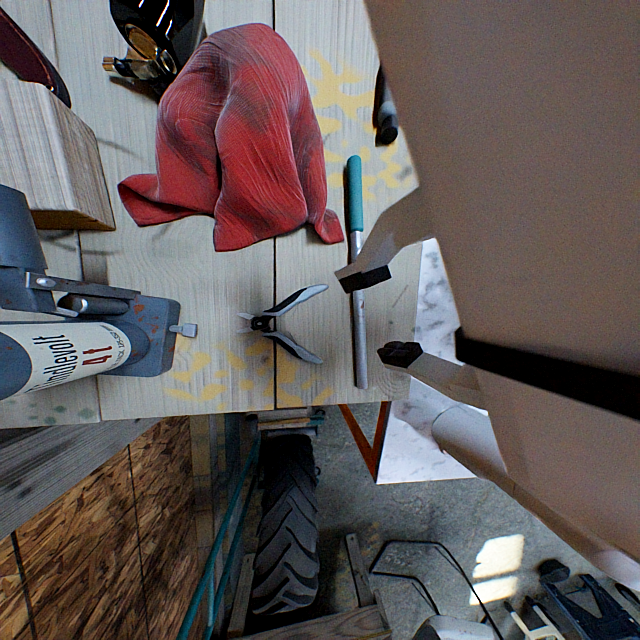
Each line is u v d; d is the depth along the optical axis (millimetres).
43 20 169
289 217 196
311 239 229
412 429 385
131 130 188
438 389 74
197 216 207
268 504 632
